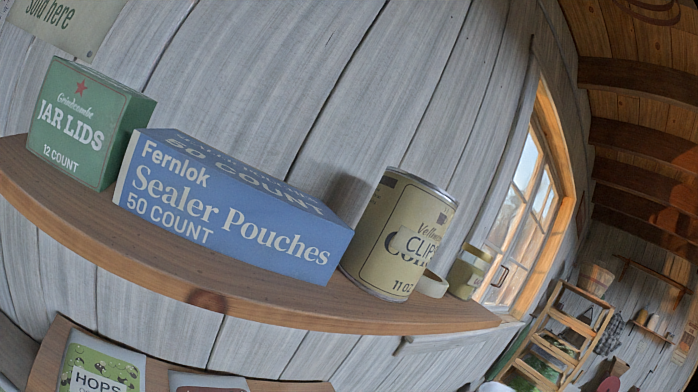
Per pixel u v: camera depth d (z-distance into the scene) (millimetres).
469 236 550
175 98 248
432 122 422
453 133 452
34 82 121
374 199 284
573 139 895
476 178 519
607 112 948
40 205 66
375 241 259
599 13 475
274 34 279
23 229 145
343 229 210
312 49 305
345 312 187
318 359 456
